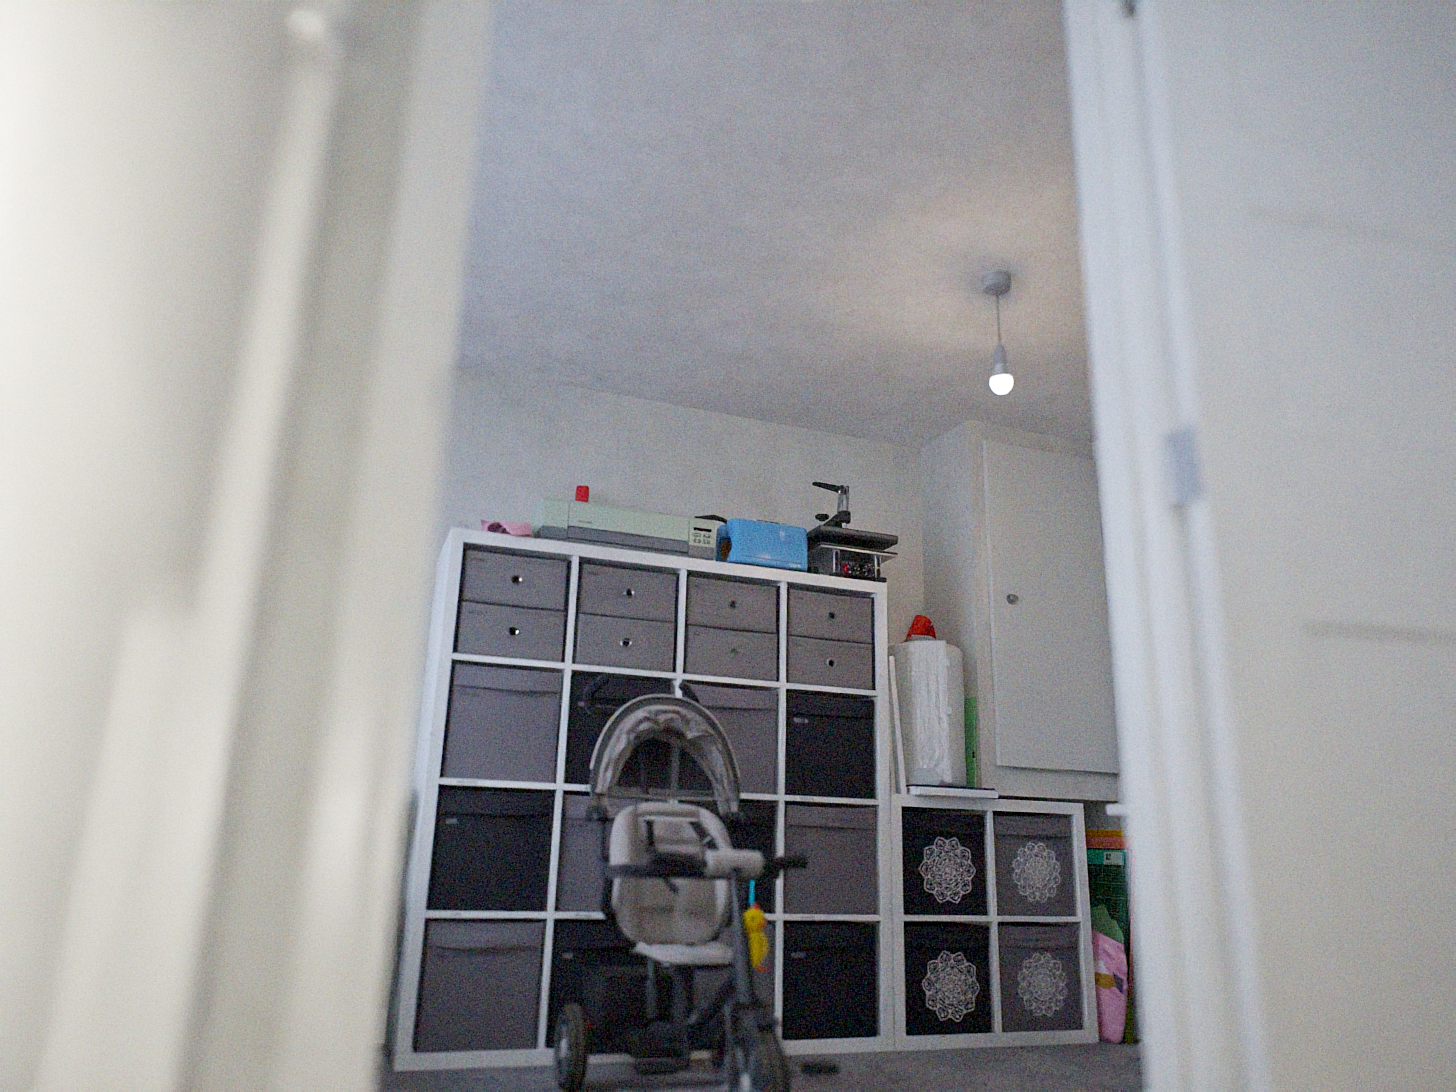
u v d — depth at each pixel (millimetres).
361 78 1066
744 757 3229
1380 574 1261
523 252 2925
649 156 2498
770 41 2130
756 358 3516
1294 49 1486
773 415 3976
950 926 3335
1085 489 4038
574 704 3089
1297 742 1172
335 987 839
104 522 264
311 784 884
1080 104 1567
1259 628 1202
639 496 3764
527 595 3121
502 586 3100
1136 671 1294
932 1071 2884
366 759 890
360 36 542
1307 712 1186
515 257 2951
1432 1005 1132
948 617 3902
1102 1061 3099
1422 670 1247
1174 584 1276
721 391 3780
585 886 2967
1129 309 1407
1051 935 3448
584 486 3610
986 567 3811
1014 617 3767
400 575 942
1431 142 1497
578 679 3110
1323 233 1403
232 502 526
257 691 887
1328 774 1180
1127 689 1320
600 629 3165
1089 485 4050
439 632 3028
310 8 528
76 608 247
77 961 303
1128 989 3493
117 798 330
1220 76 1427
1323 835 1148
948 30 2086
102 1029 324
